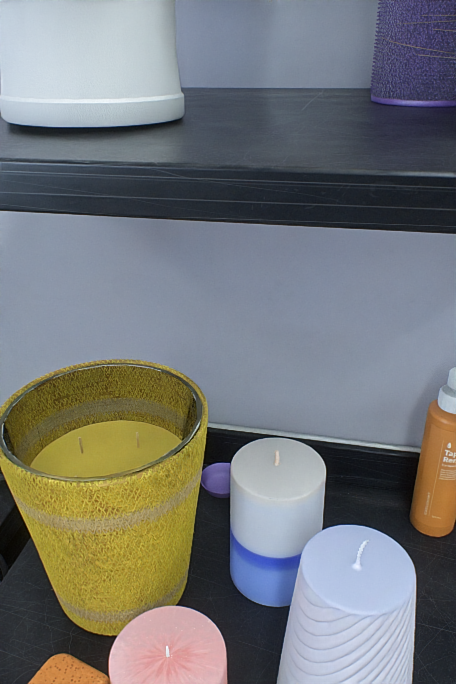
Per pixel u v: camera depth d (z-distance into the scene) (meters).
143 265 0.561
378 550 0.342
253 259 0.534
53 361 0.637
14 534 0.685
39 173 0.237
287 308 0.549
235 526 0.472
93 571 0.412
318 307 0.541
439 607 0.481
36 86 0.279
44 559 0.431
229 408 0.615
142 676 0.330
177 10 0.454
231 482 0.463
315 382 0.578
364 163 0.218
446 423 0.490
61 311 0.605
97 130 0.294
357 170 0.211
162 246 0.547
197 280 0.555
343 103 0.371
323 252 0.517
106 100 0.280
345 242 0.509
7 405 0.436
